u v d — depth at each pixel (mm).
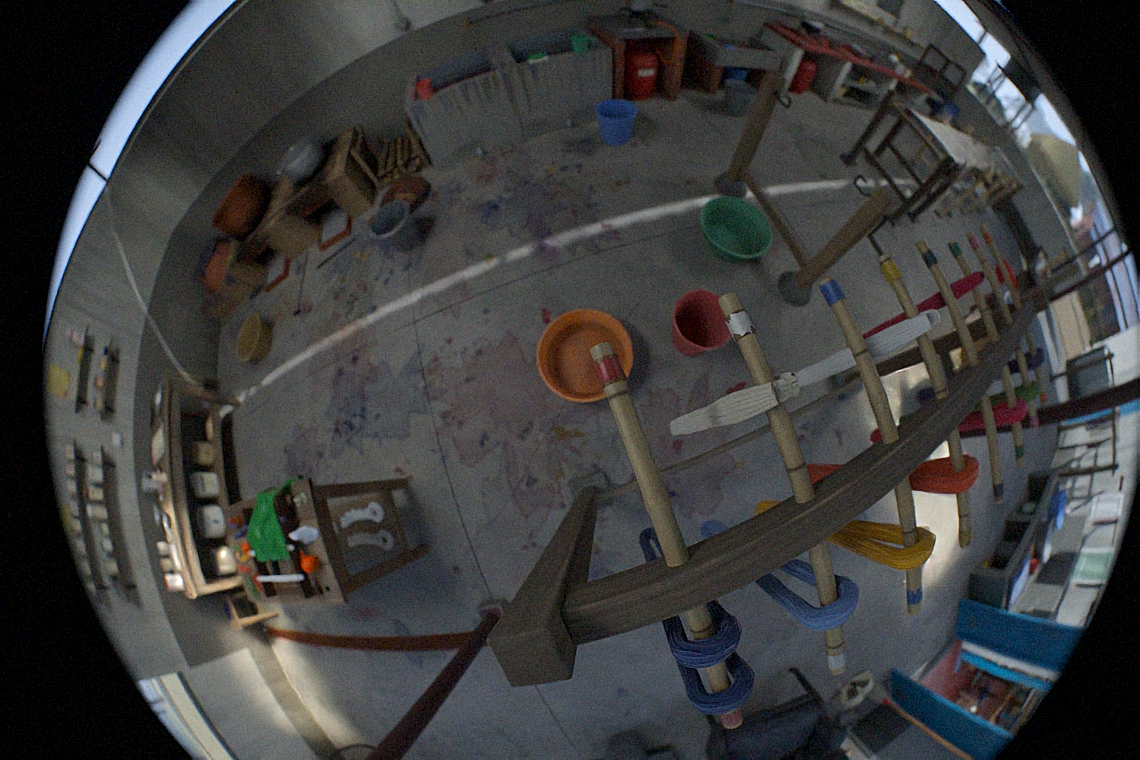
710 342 1701
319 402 1754
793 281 1705
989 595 908
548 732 1255
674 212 1938
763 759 751
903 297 399
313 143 1476
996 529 1269
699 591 301
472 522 1581
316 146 1520
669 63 1893
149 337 965
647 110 2201
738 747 809
